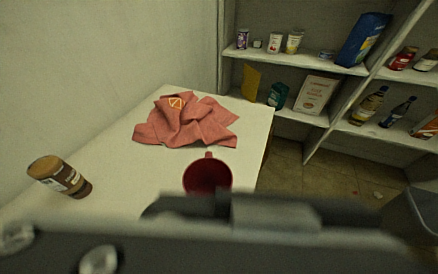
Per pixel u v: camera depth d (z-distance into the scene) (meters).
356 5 0.867
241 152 0.396
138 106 0.531
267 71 1.288
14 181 0.308
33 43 0.280
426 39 0.858
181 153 0.393
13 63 0.265
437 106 1.039
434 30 0.827
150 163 0.372
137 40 0.469
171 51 0.622
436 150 0.956
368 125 1.112
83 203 0.307
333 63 0.902
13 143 0.292
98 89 0.405
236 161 0.377
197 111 0.436
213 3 0.816
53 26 0.297
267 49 1.008
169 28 0.577
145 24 0.479
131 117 0.491
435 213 0.933
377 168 1.432
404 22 0.674
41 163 0.252
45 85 0.310
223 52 1.021
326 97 1.053
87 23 0.344
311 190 1.284
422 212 0.994
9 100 0.273
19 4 0.254
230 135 0.408
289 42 0.951
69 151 0.384
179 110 0.433
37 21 0.277
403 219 0.923
